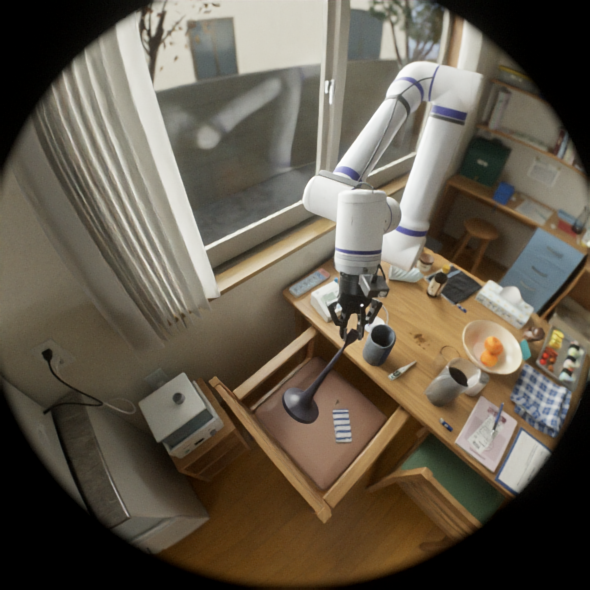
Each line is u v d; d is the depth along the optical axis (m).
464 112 0.776
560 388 0.860
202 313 1.006
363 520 1.161
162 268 0.684
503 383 0.922
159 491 0.854
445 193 2.040
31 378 0.653
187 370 1.142
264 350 1.526
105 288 0.582
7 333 0.549
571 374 0.879
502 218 2.089
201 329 1.054
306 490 0.627
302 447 1.032
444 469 0.952
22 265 0.512
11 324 0.549
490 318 1.124
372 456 0.833
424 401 0.896
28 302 0.559
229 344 1.248
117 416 0.966
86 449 0.655
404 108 0.760
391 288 1.251
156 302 0.793
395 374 0.956
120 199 0.491
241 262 1.090
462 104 0.758
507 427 0.803
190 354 1.094
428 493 0.741
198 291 0.808
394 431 0.884
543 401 0.850
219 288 0.995
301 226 1.249
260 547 1.087
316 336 1.189
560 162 1.419
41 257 0.535
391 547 1.065
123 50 0.390
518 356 0.929
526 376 0.922
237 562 1.034
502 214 2.074
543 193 1.752
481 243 2.179
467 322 1.113
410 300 1.201
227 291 1.013
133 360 0.897
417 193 0.951
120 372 0.885
